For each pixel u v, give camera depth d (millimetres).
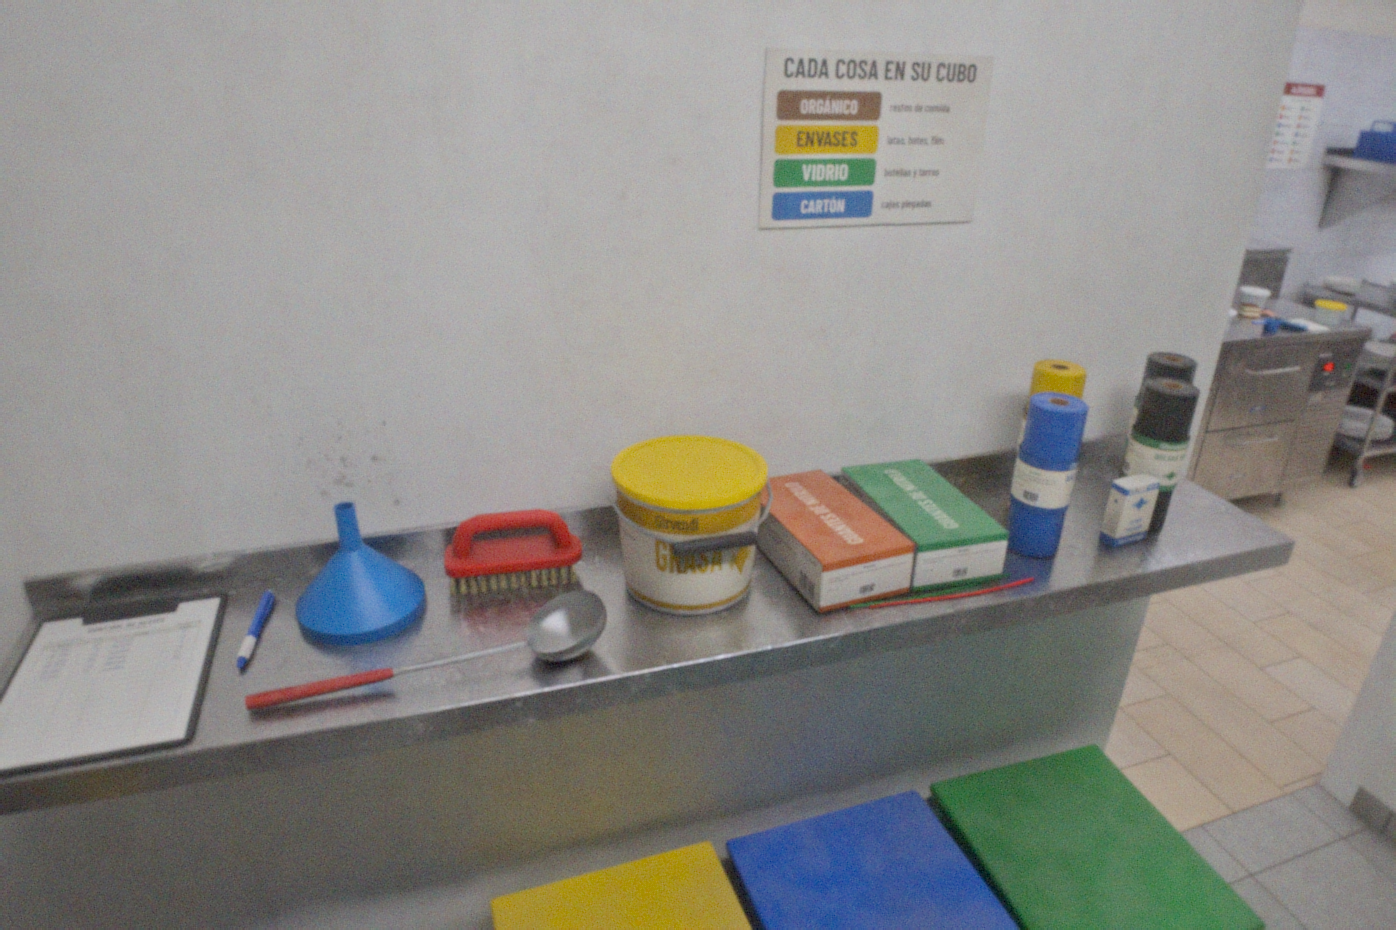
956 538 993
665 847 1433
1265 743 2457
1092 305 1238
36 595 934
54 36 745
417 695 835
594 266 993
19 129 765
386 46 835
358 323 938
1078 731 1661
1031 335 1226
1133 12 1065
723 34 929
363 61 835
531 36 872
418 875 1294
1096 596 1047
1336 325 3379
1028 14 1025
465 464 1044
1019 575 1049
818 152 1014
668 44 916
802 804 1494
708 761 1379
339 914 1279
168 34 773
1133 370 1315
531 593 999
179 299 871
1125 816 1434
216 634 907
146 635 899
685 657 897
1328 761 2274
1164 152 1168
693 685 904
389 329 951
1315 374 3388
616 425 1085
